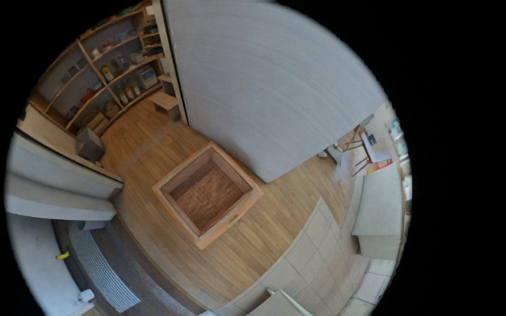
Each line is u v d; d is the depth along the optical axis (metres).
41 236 0.465
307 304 0.650
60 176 0.342
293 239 0.822
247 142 0.681
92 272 0.755
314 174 0.924
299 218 0.853
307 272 0.748
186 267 0.805
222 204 0.869
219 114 0.625
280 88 0.268
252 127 0.547
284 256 0.798
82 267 0.760
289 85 0.234
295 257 0.790
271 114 0.399
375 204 0.500
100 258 0.796
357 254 0.690
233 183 0.898
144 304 0.720
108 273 0.768
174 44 0.271
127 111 1.120
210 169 0.921
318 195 0.884
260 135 0.555
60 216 0.348
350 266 0.671
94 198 0.697
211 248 0.832
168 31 0.181
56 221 0.862
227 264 0.806
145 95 1.127
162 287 0.768
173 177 0.736
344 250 0.743
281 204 0.880
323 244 0.791
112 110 0.945
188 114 0.863
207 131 0.886
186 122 0.982
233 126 0.642
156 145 0.995
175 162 0.958
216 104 0.563
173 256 0.823
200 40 0.214
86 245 0.816
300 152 0.440
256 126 0.522
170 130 1.023
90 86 0.577
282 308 0.447
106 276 0.759
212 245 0.836
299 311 0.331
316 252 0.781
